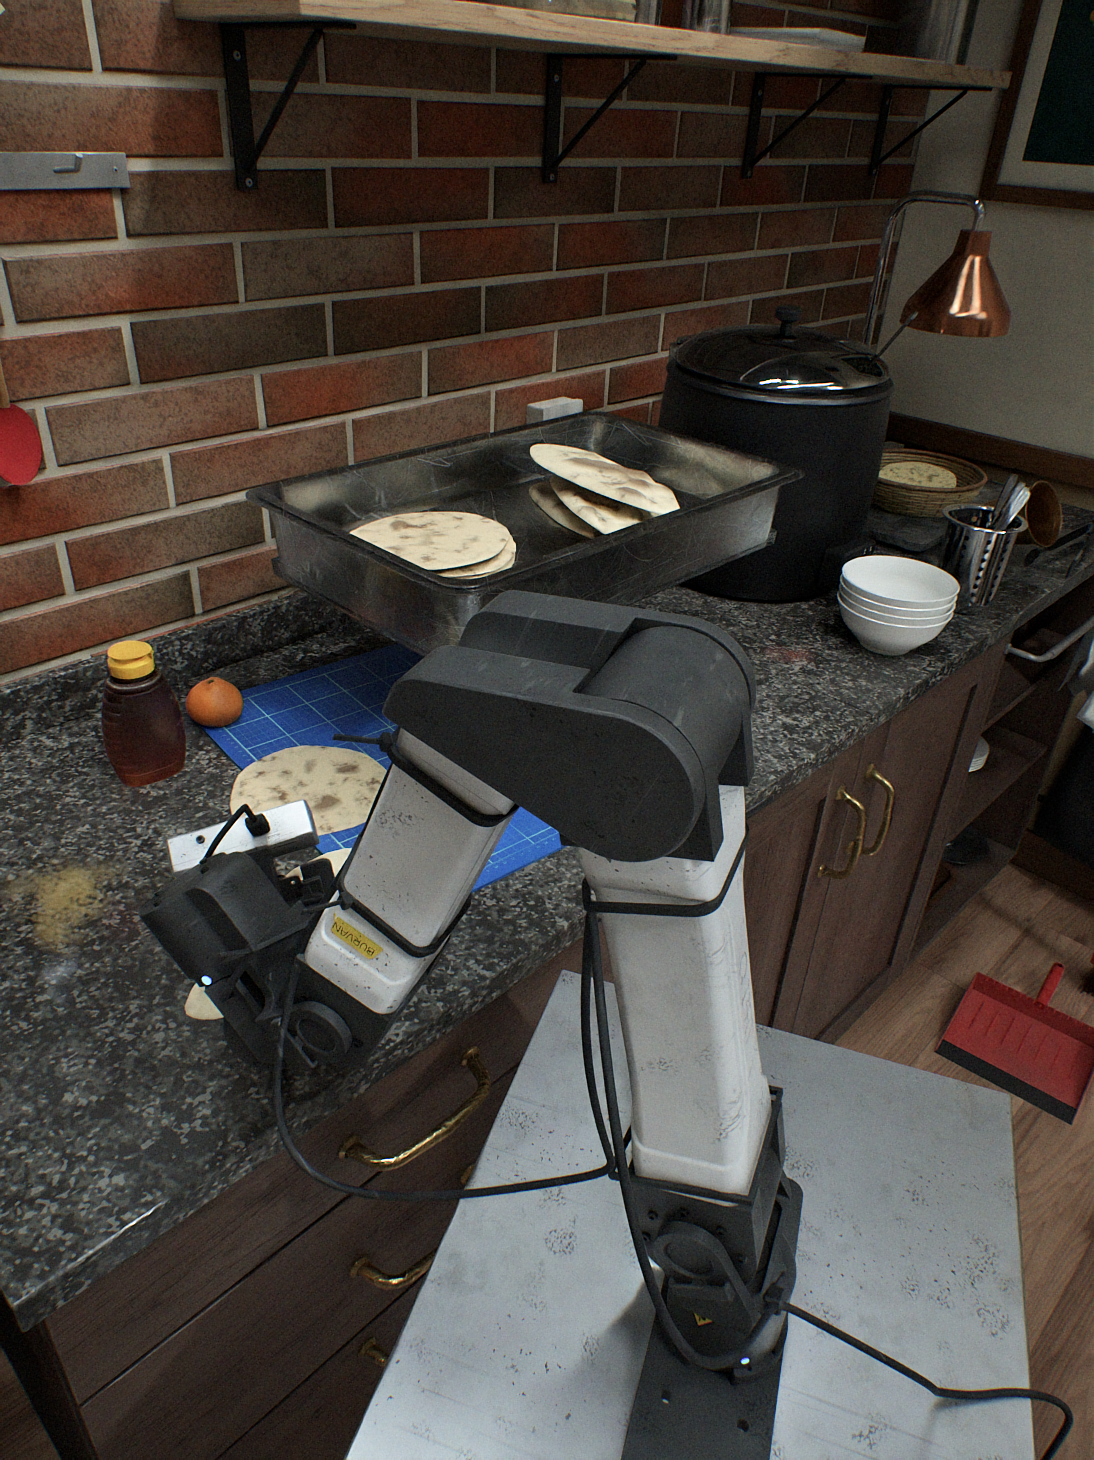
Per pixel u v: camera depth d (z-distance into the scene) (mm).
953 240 1996
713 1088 444
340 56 1089
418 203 1229
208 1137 691
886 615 1288
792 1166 654
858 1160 660
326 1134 769
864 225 1954
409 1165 877
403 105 1164
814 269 1891
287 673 1244
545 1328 561
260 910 558
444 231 1272
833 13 1647
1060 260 1878
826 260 1908
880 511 1803
